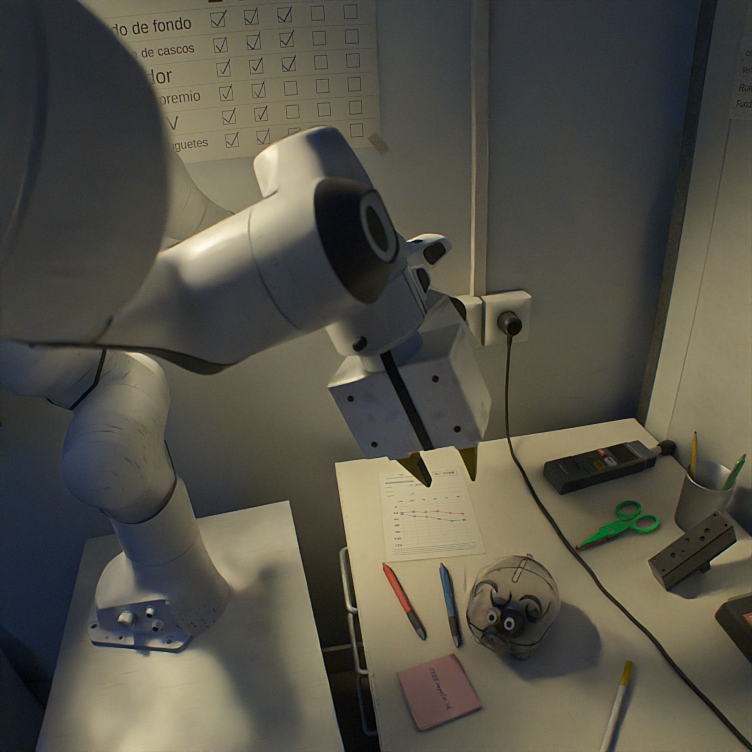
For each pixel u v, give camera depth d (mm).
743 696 547
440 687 592
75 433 552
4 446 945
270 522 964
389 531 832
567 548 773
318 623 1292
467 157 835
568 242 927
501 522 833
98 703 658
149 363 708
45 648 1212
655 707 549
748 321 739
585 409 1105
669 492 856
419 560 777
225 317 347
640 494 860
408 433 496
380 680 612
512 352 1014
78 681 687
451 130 812
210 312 347
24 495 1001
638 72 805
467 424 470
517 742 533
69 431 565
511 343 939
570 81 799
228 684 684
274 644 739
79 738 616
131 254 152
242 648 734
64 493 1012
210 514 1086
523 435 1111
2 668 1107
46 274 128
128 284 164
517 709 566
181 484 701
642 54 792
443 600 711
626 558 744
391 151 815
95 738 617
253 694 670
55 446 961
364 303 351
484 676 606
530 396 1068
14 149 104
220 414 983
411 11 724
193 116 746
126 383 634
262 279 333
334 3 704
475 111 788
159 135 149
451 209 871
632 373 1082
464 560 771
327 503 1116
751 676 566
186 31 692
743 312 746
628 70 801
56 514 1032
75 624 772
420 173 837
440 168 838
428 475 561
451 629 660
